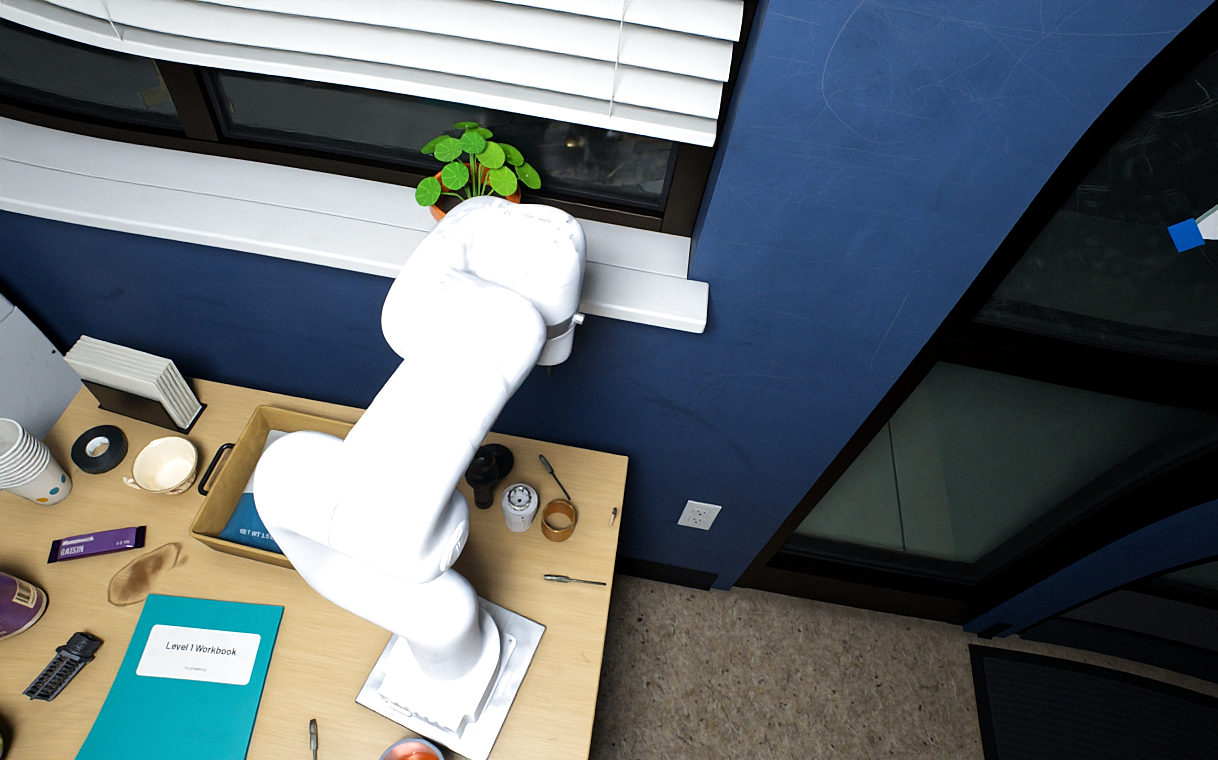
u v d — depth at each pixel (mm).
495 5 696
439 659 696
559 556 989
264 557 900
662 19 649
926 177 710
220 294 1065
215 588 916
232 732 808
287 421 1025
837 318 899
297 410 1091
